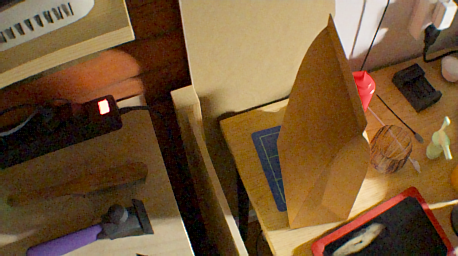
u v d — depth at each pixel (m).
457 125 0.831
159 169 0.672
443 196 0.738
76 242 0.570
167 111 0.861
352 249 0.678
